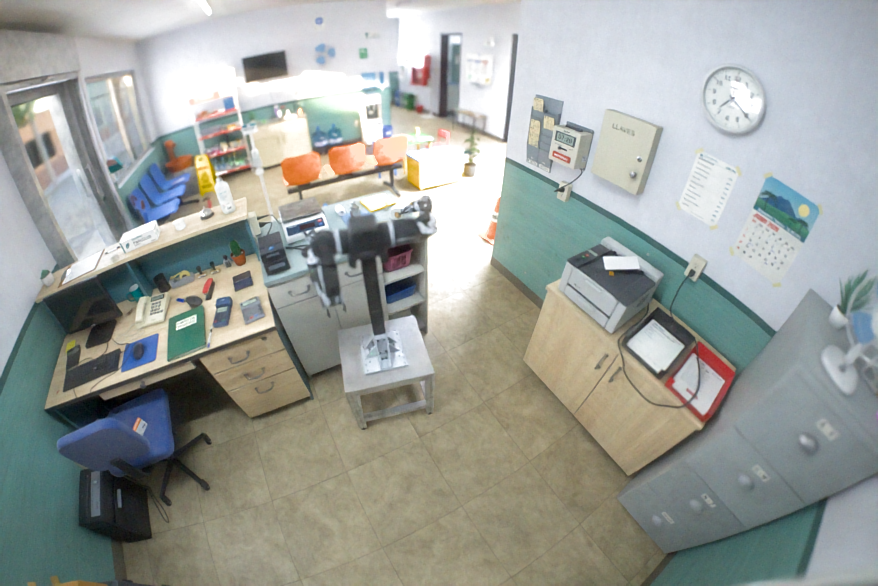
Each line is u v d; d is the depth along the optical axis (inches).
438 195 158.86
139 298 55.87
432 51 266.17
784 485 19.75
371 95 201.79
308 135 194.30
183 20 106.50
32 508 18.59
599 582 39.42
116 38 81.49
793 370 20.39
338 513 52.79
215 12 114.42
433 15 242.35
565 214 77.16
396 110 329.21
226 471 56.37
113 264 47.59
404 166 177.09
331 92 198.86
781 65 23.08
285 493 54.79
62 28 38.95
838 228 22.86
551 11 55.89
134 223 106.35
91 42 62.75
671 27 36.43
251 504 51.64
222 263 67.66
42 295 38.59
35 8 22.09
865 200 17.69
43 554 15.62
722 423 32.51
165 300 55.25
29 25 25.77
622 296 48.99
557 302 62.32
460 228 134.59
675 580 29.33
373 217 45.09
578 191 70.97
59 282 42.16
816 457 16.22
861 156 16.65
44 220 43.15
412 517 53.06
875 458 9.41
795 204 29.10
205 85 151.98
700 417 37.69
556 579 41.54
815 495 15.22
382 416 66.00
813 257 27.91
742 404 30.08
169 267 60.27
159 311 53.14
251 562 41.89
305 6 153.79
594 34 50.34
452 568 45.01
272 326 53.68
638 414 49.33
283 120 179.14
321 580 41.61
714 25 29.60
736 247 41.10
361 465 61.33
